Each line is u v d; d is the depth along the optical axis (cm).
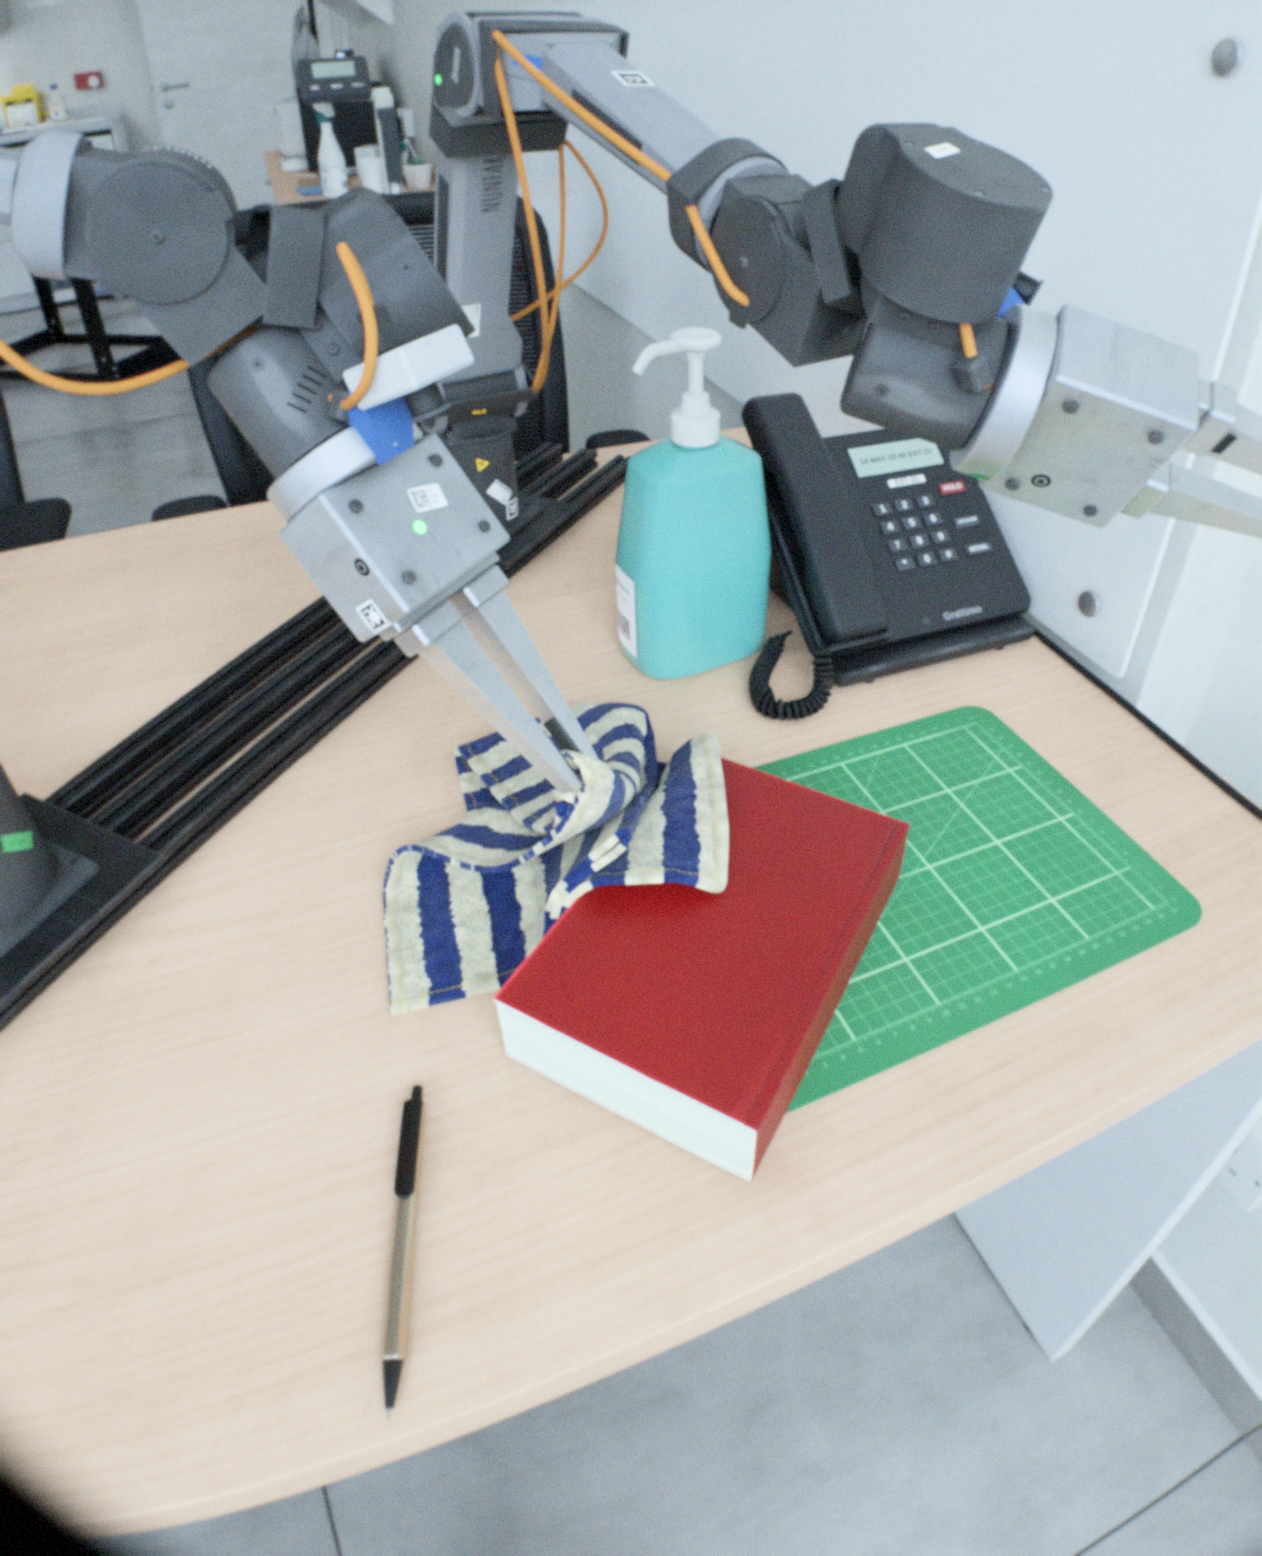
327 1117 41.1
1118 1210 77.3
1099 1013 46.4
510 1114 41.6
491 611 43.4
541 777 56.6
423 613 40.6
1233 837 56.8
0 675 68.1
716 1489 84.1
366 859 54.1
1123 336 35.4
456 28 50.2
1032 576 77.5
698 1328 35.6
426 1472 84.1
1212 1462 84.1
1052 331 35.1
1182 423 34.1
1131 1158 74.3
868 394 36.5
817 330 38.8
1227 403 34.9
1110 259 62.1
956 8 68.4
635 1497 83.3
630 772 52.6
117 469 283.0
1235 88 50.0
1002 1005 46.6
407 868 52.0
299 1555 76.3
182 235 32.7
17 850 44.8
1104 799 59.5
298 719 61.7
